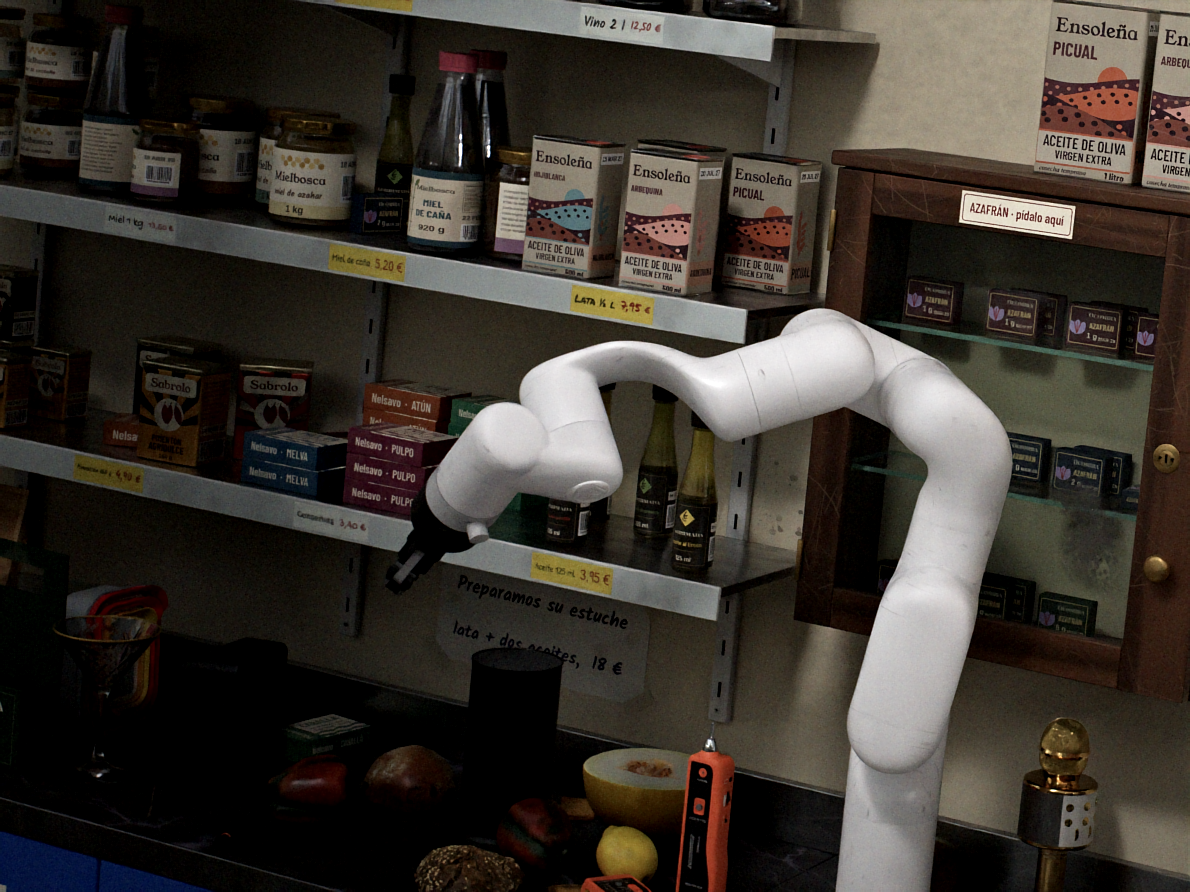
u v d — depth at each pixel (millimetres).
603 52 3252
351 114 3396
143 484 3236
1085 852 3050
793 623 3192
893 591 2666
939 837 3112
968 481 2698
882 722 2660
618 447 3271
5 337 3469
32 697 3143
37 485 3621
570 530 3046
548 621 3320
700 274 2993
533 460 2569
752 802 3204
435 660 3387
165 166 3263
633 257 2991
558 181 3022
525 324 3313
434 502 2624
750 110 3179
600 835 3143
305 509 3146
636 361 2663
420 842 3052
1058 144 2913
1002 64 3053
